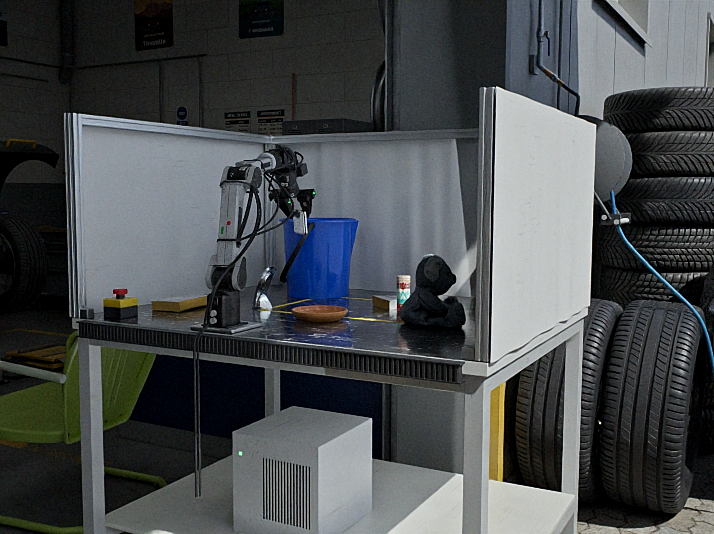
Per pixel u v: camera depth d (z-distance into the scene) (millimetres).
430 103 2907
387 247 2877
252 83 7279
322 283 2668
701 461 3594
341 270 2697
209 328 2038
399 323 2177
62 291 7910
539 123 1919
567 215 2213
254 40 7230
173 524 2323
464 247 2739
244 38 7280
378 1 3149
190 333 2025
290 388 3382
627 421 2744
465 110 2844
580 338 2523
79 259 2231
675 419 2679
